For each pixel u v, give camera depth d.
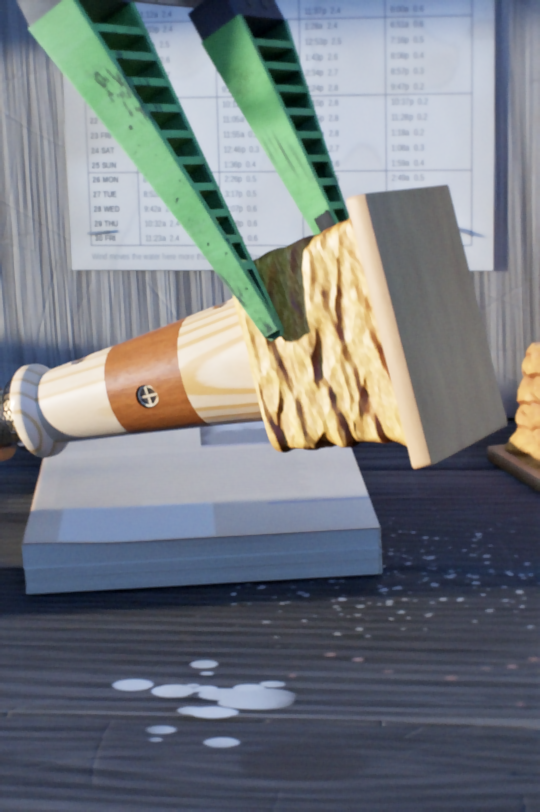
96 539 0.755
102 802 0.571
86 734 0.621
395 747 0.599
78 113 0.985
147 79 0.620
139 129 0.612
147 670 0.673
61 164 0.994
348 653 0.679
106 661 0.684
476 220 0.962
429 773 0.579
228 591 0.750
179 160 0.613
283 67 0.706
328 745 0.603
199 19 0.704
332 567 0.755
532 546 0.785
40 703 0.649
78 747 0.611
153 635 0.707
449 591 0.737
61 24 0.608
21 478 0.927
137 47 0.633
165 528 0.766
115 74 0.608
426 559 0.776
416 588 0.742
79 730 0.625
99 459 0.875
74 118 0.986
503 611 0.712
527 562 0.765
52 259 1.007
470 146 0.954
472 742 0.599
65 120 0.987
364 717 0.626
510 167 0.955
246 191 0.979
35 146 0.994
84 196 0.995
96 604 0.744
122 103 0.611
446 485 0.877
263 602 0.736
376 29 0.949
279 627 0.708
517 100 0.946
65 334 1.015
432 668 0.661
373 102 0.957
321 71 0.957
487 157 0.954
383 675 0.657
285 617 0.718
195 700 0.644
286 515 0.775
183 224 0.618
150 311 1.004
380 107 0.957
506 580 0.746
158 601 0.743
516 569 0.761
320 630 0.703
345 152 0.965
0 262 1.012
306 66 0.958
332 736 0.609
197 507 0.792
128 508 0.796
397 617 0.712
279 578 0.756
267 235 0.982
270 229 0.981
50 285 1.010
